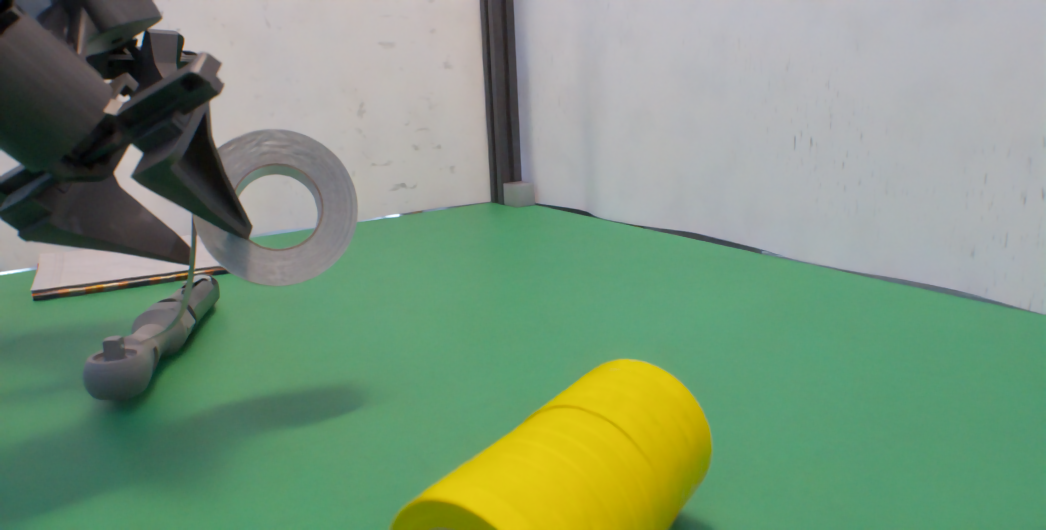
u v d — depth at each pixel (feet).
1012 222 1.971
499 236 3.164
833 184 2.394
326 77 3.461
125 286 2.574
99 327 2.154
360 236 3.291
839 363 1.664
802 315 1.996
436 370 1.729
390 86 3.662
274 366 1.795
